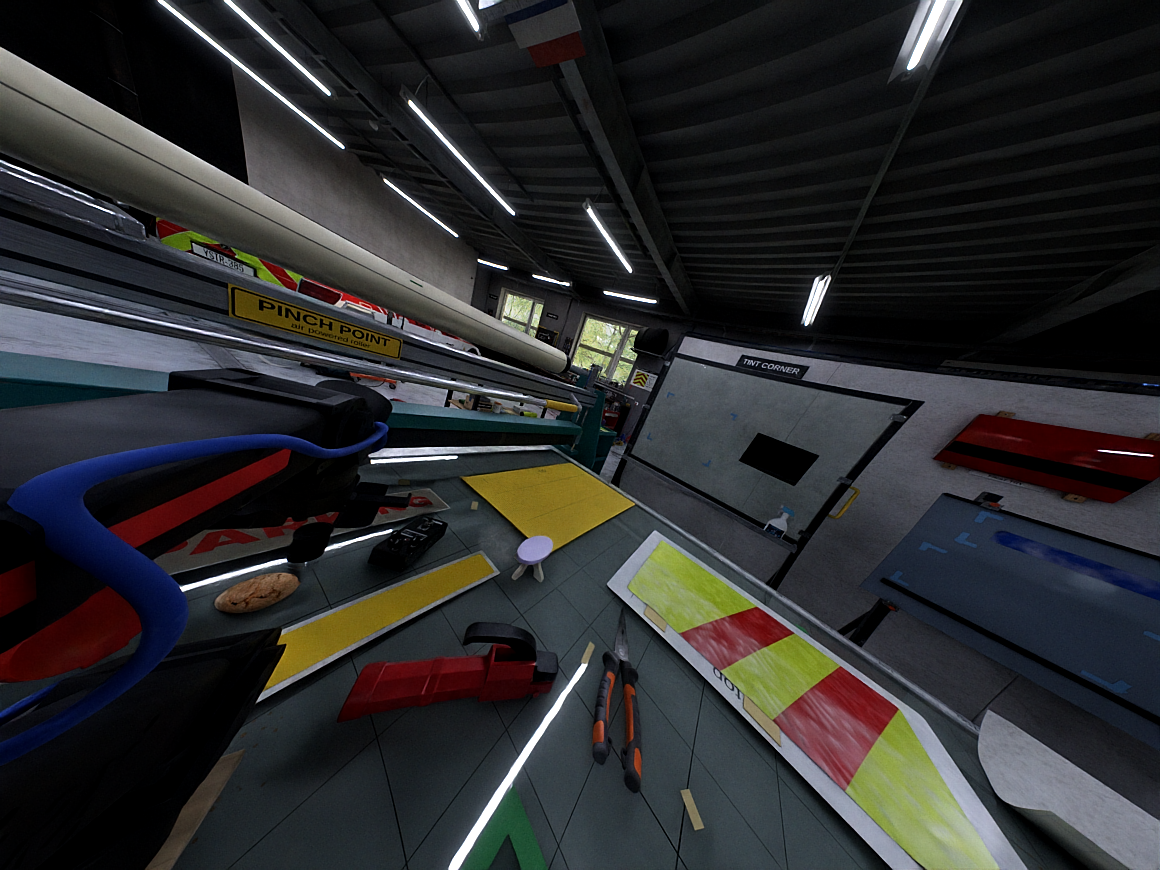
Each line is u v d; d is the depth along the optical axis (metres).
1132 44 2.200
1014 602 1.765
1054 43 2.246
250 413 0.192
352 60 4.597
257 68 6.466
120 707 0.201
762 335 5.945
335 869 0.309
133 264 0.474
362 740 0.364
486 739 0.389
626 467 3.353
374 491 0.399
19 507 0.106
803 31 2.353
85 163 0.488
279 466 0.198
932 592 1.879
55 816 0.174
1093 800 0.708
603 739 0.401
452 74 3.937
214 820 0.317
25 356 0.501
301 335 0.581
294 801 0.329
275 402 0.217
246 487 0.178
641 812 0.395
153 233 4.209
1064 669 1.735
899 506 2.224
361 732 0.368
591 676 0.491
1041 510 2.003
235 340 0.470
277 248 0.586
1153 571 1.644
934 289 4.270
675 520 3.027
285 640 0.406
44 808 0.167
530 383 1.031
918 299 4.520
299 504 0.321
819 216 3.533
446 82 4.089
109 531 0.116
